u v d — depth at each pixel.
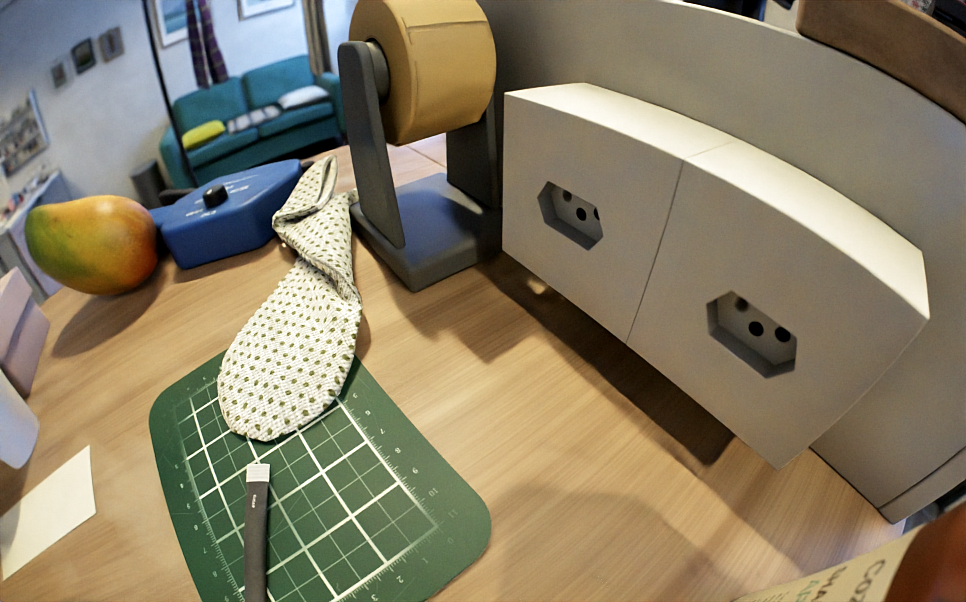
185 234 0.237
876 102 0.074
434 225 0.247
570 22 0.161
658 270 0.134
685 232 0.117
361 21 0.165
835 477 0.138
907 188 0.077
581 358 0.201
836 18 0.069
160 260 0.273
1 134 0.941
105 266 0.193
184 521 0.123
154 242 0.238
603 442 0.166
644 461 0.158
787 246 0.088
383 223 0.228
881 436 0.113
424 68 0.154
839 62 0.078
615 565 0.126
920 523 0.680
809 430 0.101
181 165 1.962
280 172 0.283
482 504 0.144
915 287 0.064
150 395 0.173
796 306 0.093
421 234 0.240
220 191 0.246
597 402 0.181
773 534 0.125
